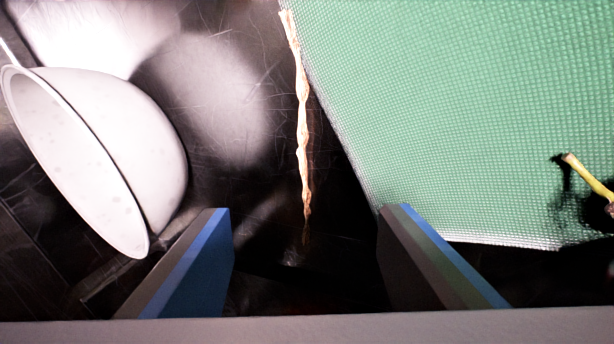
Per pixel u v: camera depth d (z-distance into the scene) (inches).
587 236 4.62
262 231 9.88
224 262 3.53
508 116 4.43
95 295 15.20
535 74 4.02
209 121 8.52
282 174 7.92
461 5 4.09
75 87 7.29
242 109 7.53
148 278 2.28
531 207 4.87
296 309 11.34
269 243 10.01
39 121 10.10
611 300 4.07
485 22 4.04
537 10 3.70
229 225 3.82
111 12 8.53
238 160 8.68
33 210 13.56
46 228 13.87
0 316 13.23
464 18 4.14
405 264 2.83
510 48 4.03
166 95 9.06
